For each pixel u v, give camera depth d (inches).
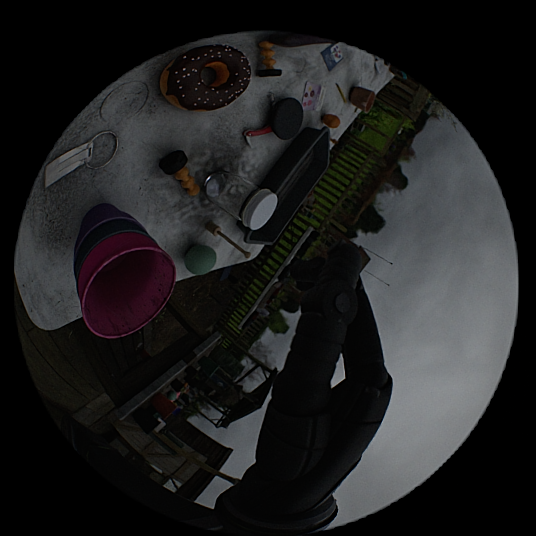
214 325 156.96
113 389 12.72
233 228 14.79
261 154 9.60
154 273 4.74
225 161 7.78
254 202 7.01
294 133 8.32
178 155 4.44
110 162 2.50
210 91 2.25
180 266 11.63
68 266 2.90
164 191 6.07
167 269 4.48
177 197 7.09
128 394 14.41
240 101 4.34
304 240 69.16
